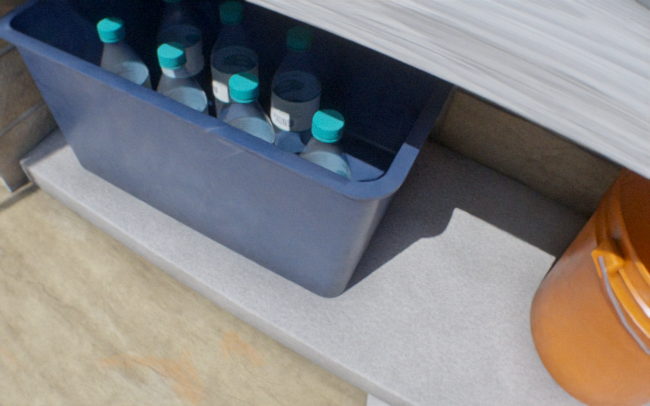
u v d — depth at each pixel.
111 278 0.591
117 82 0.395
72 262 0.597
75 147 0.580
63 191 0.604
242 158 0.403
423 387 0.505
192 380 0.528
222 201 0.485
